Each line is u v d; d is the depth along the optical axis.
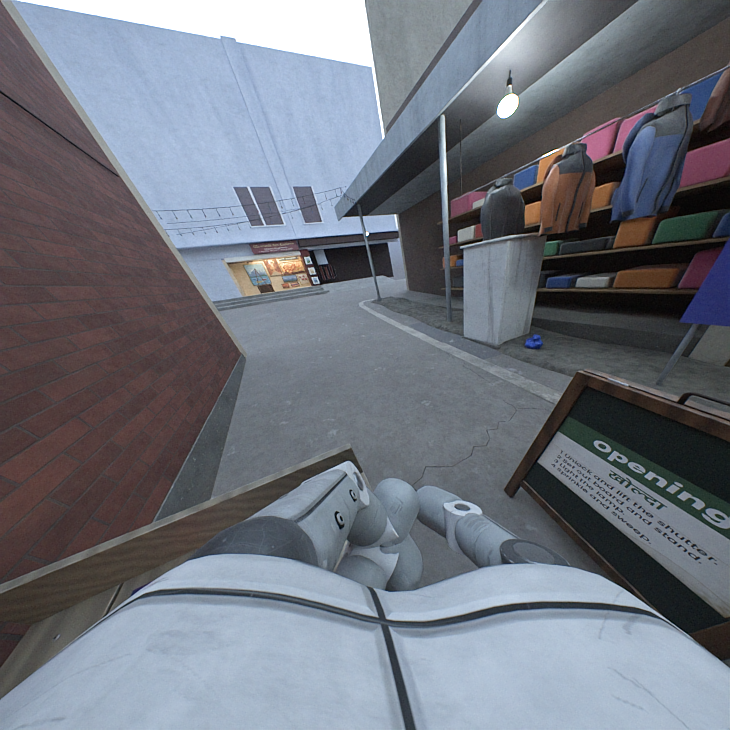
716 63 1.398
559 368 1.634
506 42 1.204
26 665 0.317
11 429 0.515
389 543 0.077
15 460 0.498
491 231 1.929
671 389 1.236
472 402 1.427
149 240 1.626
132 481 0.723
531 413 1.274
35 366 0.614
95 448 0.664
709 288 0.978
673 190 1.247
